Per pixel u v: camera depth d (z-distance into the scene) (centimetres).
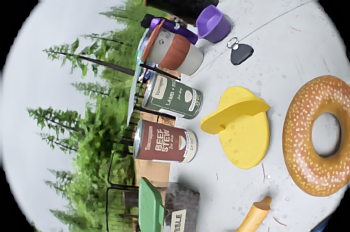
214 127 11.7
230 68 16.5
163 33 19.5
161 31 19.2
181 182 21.2
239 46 14.1
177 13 29.8
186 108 20.8
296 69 6.0
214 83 19.9
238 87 11.7
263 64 10.5
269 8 6.7
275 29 7.5
